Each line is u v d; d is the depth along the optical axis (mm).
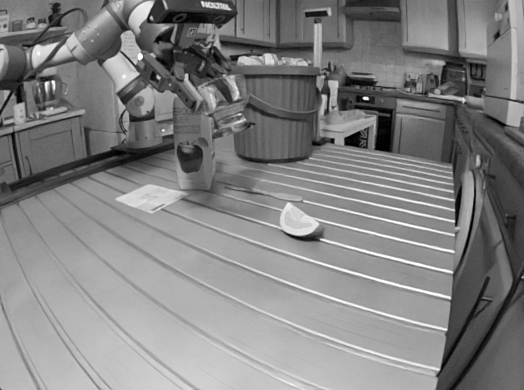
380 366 214
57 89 1269
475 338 438
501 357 276
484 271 544
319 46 895
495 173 626
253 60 715
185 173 588
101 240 406
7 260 314
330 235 439
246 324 272
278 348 243
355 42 3074
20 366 163
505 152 459
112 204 534
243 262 374
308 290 323
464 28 2091
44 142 1251
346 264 368
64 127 1340
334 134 1570
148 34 345
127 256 372
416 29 2417
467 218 890
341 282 333
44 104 1242
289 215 442
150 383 193
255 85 700
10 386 136
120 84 707
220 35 2449
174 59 339
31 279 305
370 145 2171
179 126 555
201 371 213
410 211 510
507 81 698
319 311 289
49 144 1281
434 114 2384
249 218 494
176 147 577
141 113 742
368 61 3072
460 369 445
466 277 726
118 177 688
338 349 239
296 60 720
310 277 345
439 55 2624
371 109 2692
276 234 443
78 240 415
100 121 1595
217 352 236
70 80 1644
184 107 544
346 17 2791
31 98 1409
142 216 490
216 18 350
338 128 1539
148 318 268
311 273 352
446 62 2433
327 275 347
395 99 2539
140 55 317
